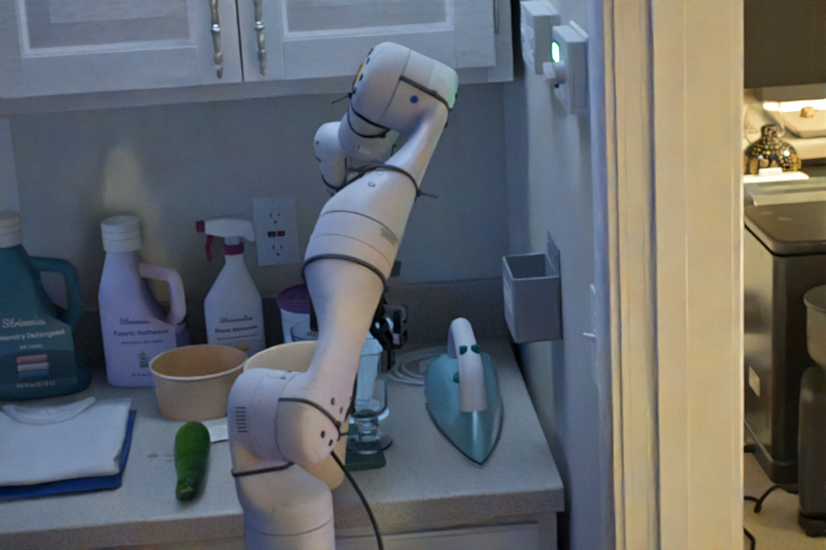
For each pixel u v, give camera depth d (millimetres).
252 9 2371
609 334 1826
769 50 2441
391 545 2302
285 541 1749
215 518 2249
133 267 2675
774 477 2214
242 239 2801
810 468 2056
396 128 1936
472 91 2760
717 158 1772
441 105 1906
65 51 2370
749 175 3561
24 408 2578
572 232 2114
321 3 2378
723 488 1880
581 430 2163
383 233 1821
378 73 1899
